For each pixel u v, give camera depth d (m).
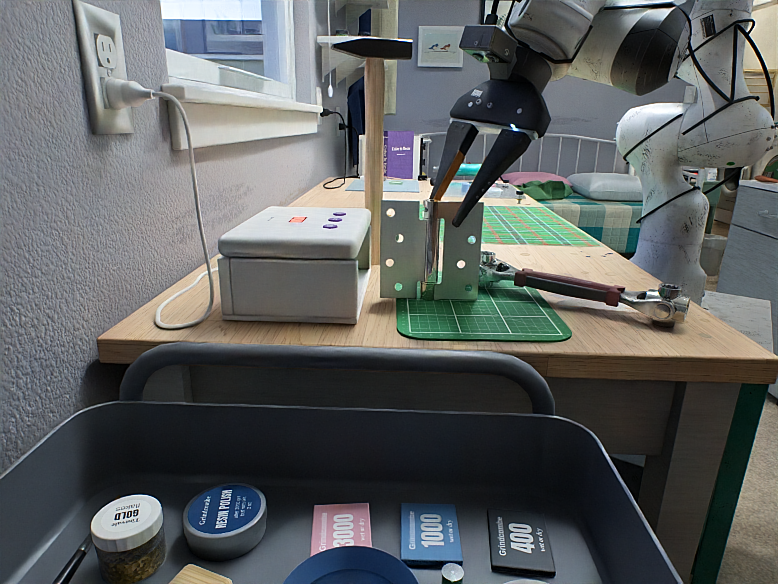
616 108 3.866
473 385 0.544
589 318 0.577
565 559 0.392
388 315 0.575
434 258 0.601
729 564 1.227
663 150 0.957
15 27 0.406
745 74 5.351
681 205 0.957
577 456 0.435
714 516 0.928
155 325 0.536
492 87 0.600
